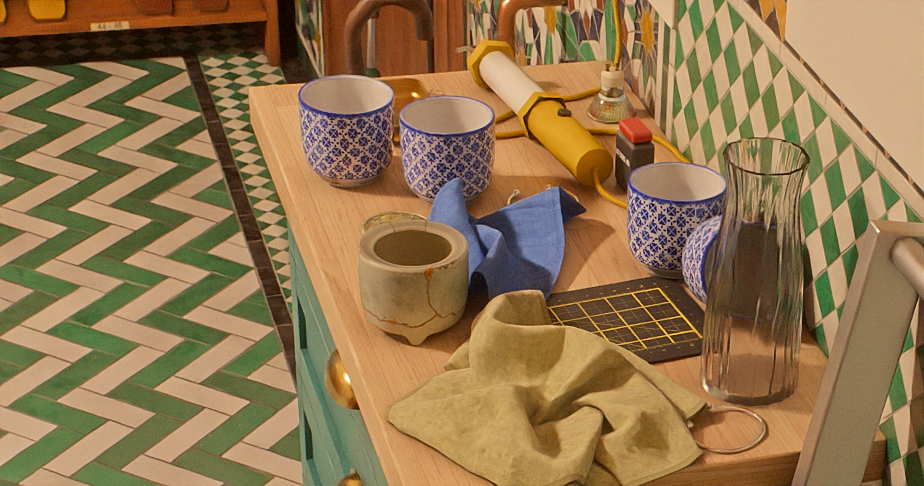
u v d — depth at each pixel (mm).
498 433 1589
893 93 1338
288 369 3392
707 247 1752
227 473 3139
